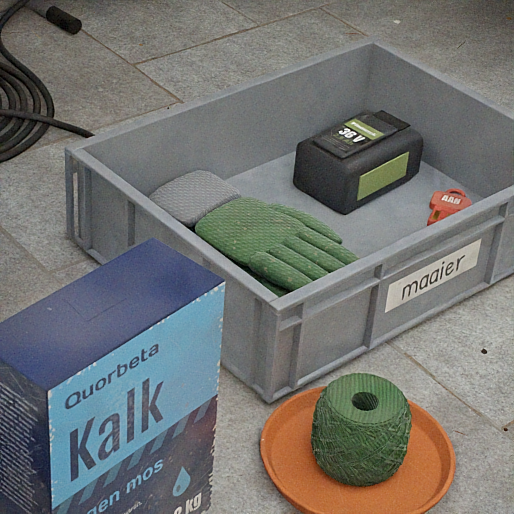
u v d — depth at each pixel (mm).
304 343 1120
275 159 1427
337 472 1049
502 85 1623
